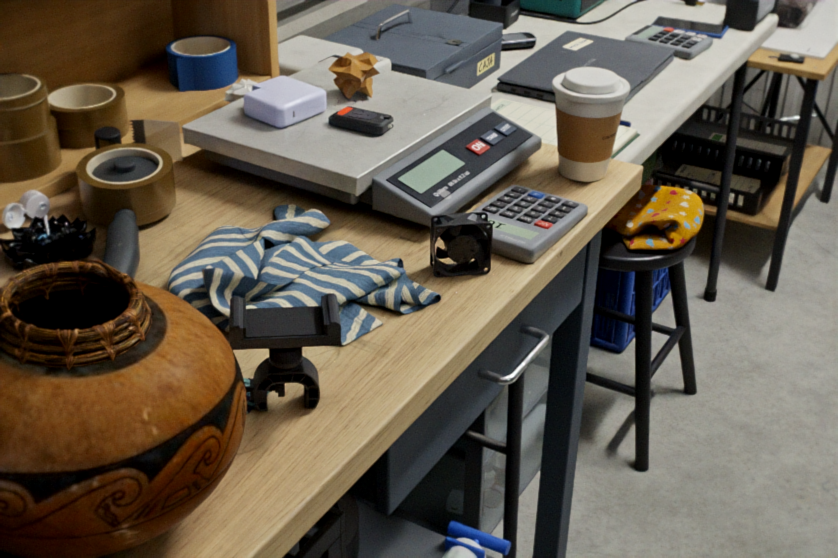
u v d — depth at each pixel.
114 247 1.110
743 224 3.214
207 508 0.844
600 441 2.350
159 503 0.725
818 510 2.173
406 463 1.064
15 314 0.848
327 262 1.144
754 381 2.544
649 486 2.228
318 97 1.345
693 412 2.441
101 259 1.170
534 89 2.014
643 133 1.889
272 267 1.103
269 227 1.150
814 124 3.663
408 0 2.314
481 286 1.132
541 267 1.169
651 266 2.119
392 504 1.061
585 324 1.460
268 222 1.247
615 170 1.378
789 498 2.203
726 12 2.377
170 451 0.720
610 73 1.319
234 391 0.779
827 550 2.079
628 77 2.048
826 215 3.270
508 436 1.822
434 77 1.918
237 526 0.828
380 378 0.992
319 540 1.411
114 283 0.791
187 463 0.730
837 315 2.794
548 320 1.314
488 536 1.753
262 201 1.292
